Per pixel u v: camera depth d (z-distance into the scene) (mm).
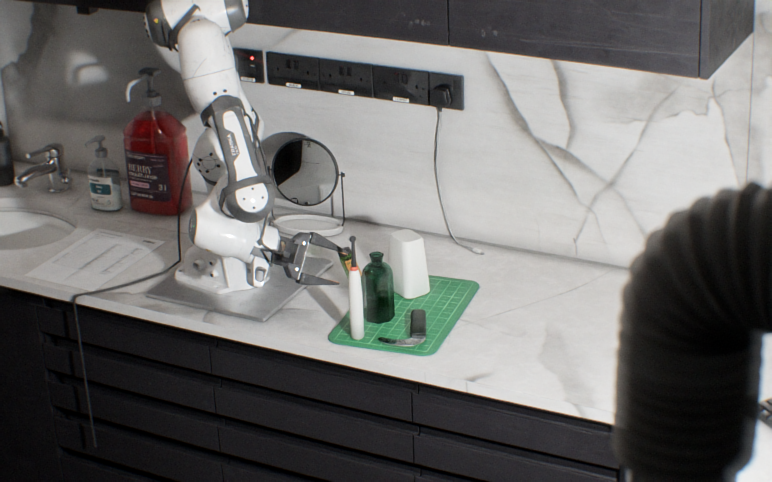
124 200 3990
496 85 3480
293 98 3756
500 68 3458
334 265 3585
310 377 3293
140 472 3719
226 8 3146
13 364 3736
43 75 4112
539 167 3513
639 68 2918
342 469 3356
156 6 3149
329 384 3275
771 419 2847
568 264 3544
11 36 4112
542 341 3212
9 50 4135
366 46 3600
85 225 3851
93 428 3648
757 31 3136
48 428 3769
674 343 586
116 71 3985
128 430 3678
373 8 3140
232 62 3118
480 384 3064
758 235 559
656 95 3304
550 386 3041
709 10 2803
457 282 3471
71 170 4195
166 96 3939
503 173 3564
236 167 3057
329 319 3339
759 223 560
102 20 3940
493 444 3175
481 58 3470
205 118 3078
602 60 2948
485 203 3619
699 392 593
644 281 595
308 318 3347
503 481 3160
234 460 3548
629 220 3457
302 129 3780
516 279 3483
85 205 3970
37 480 3874
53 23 4023
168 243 3732
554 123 3449
